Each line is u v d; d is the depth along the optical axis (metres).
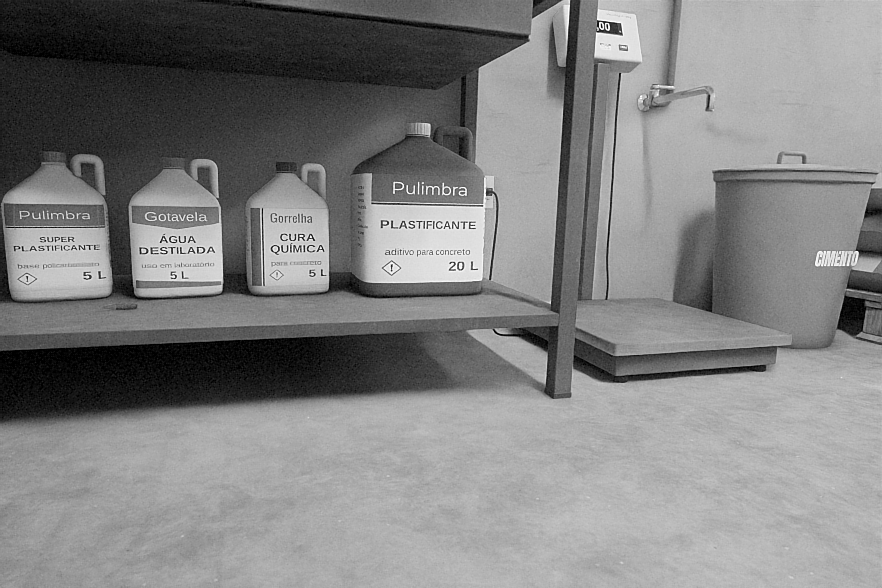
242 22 1.014
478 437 1.011
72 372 1.292
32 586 0.607
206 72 1.514
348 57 1.259
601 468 0.908
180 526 0.721
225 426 1.026
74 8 0.959
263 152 1.589
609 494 0.830
